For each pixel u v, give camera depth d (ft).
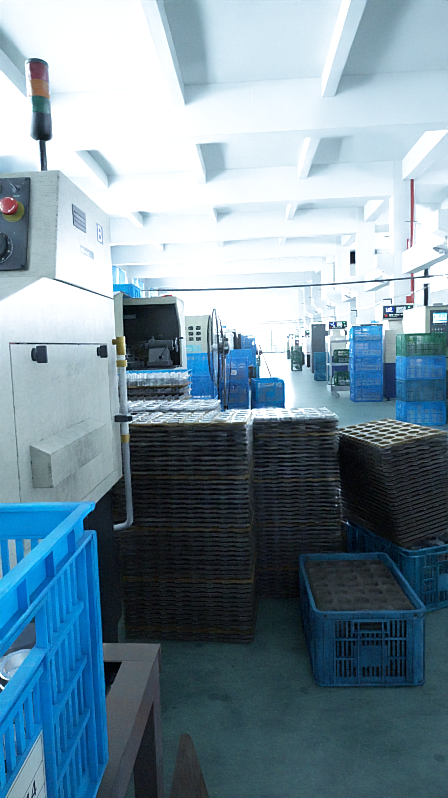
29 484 3.215
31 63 3.949
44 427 3.471
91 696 1.466
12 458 2.998
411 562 6.415
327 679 5.156
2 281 3.434
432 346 20.479
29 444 3.231
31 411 3.274
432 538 6.671
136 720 1.826
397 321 29.654
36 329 3.386
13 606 1.056
